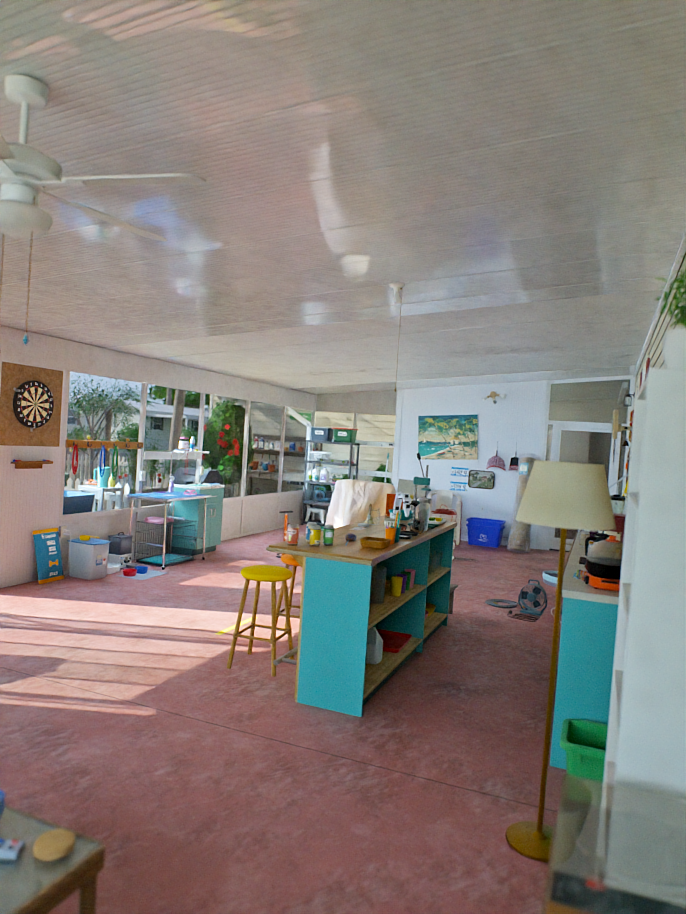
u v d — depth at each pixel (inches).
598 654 124.97
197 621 211.94
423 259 165.22
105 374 278.62
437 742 135.83
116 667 166.30
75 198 123.03
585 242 154.12
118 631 195.86
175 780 114.14
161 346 277.09
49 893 59.91
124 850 93.93
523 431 426.60
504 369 368.43
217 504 336.26
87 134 99.43
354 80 86.96
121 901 83.54
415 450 453.81
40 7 71.15
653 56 82.36
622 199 128.56
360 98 91.30
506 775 123.55
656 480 64.62
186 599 238.82
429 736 138.44
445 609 225.95
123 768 116.92
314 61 82.60
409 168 113.62
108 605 223.62
